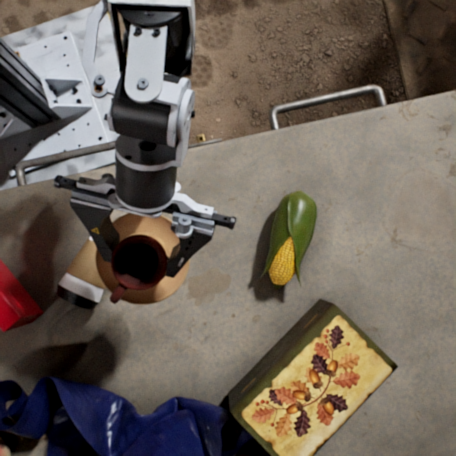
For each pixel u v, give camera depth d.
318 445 0.657
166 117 0.386
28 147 0.983
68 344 0.770
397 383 0.767
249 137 0.796
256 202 0.787
